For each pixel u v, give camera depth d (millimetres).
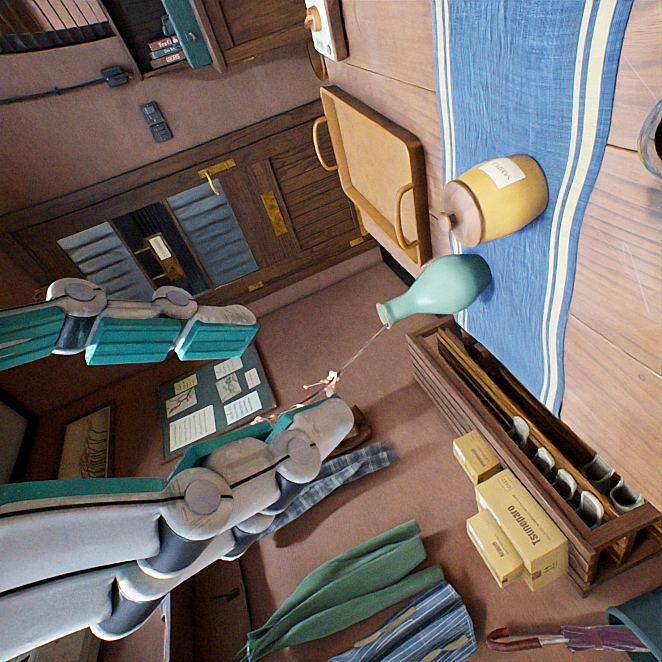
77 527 81
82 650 1855
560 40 336
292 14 1804
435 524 1898
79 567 83
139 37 2124
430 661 1536
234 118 2465
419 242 690
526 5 352
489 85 424
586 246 397
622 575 1648
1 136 2165
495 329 629
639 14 289
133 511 85
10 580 77
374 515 1987
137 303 144
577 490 1619
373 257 3352
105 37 2155
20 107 2132
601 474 1726
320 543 1955
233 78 2359
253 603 1848
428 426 2249
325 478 2037
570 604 1616
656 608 1383
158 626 1887
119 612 102
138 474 2469
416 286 565
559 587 1652
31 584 93
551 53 346
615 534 1410
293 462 113
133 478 89
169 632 1665
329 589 1666
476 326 682
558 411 562
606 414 478
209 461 101
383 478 2103
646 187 321
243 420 2545
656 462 442
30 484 79
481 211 395
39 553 78
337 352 2790
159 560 92
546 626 1588
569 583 1654
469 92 456
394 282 3175
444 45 461
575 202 384
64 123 2205
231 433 110
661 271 339
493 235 413
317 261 3179
